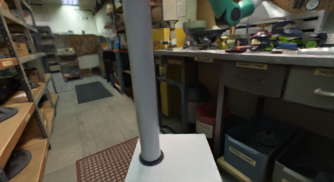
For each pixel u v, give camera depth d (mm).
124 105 2452
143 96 709
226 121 1138
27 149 1304
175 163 842
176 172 783
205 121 1147
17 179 1007
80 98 2895
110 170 1185
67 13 6204
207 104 1301
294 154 956
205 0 1587
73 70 4473
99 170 1189
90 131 1752
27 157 1180
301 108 1123
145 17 607
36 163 1137
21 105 1247
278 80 629
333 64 470
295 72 575
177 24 2099
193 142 1009
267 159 794
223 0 635
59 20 6119
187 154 904
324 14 841
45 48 6099
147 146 808
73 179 1124
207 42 974
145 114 741
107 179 1109
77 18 6433
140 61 653
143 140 802
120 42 2814
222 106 934
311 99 554
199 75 1959
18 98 1436
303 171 885
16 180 999
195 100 1513
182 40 1753
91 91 3305
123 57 2840
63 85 3995
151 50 670
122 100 2676
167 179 745
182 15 1971
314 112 1067
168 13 2214
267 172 873
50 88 3765
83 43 4748
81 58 4839
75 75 4519
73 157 1349
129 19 602
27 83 1274
